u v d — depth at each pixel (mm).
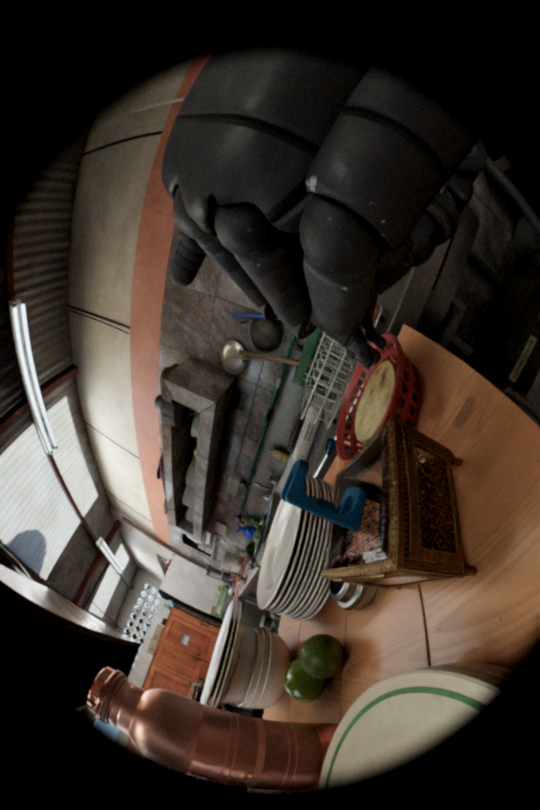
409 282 353
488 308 699
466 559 111
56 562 1463
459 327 845
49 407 1324
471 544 113
